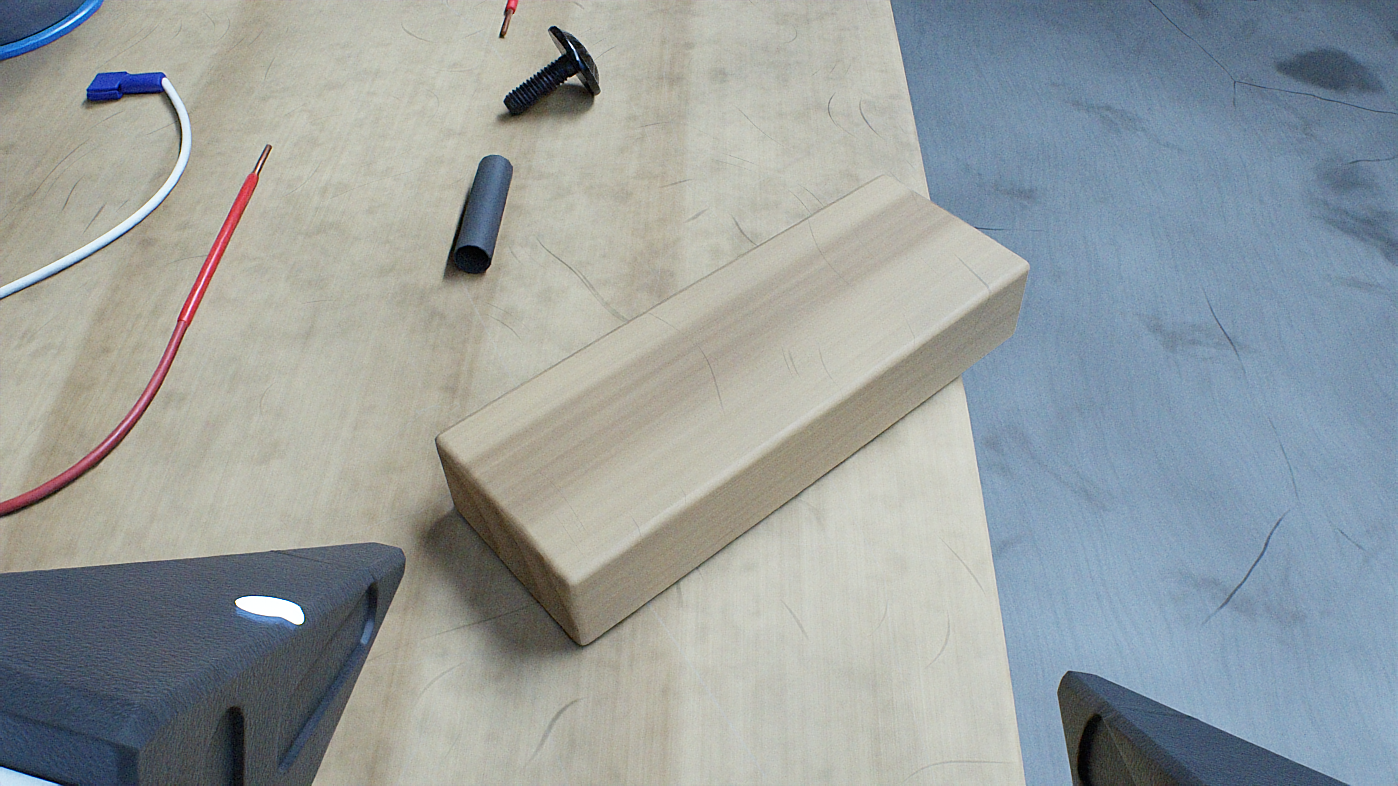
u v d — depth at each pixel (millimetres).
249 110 269
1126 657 1157
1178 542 1254
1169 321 1498
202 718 67
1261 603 1193
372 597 108
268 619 83
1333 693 1113
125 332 216
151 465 193
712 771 154
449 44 286
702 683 163
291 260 229
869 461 190
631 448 169
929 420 196
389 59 283
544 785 153
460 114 264
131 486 189
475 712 160
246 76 281
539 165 249
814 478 185
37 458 194
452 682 164
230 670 72
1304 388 1409
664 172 246
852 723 158
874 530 181
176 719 63
